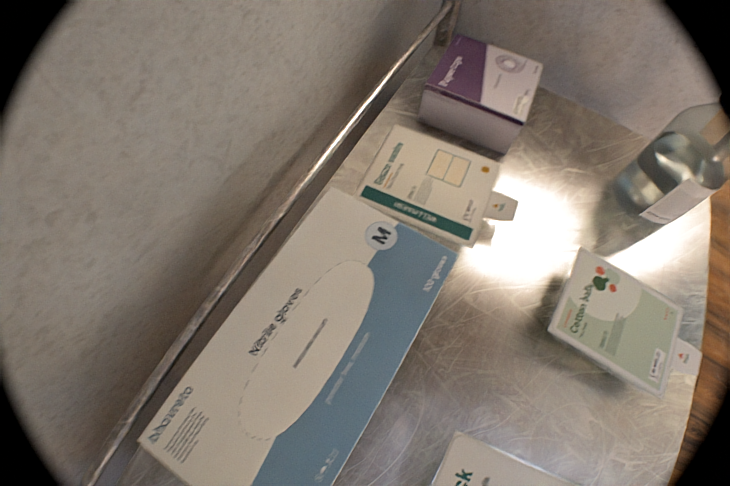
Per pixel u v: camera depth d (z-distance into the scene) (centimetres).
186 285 33.2
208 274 36.0
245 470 19.6
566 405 27.8
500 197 33.6
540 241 34.4
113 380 28.7
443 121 38.9
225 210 33.4
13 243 15.6
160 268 28.5
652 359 26.6
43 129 14.7
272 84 30.5
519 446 26.4
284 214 28.1
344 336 23.3
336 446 20.5
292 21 28.3
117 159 19.9
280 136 36.0
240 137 30.1
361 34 40.7
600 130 41.8
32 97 13.3
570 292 29.0
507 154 39.1
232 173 31.6
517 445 26.4
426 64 45.2
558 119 42.1
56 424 23.4
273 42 27.6
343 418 21.2
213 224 32.7
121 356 28.5
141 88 19.0
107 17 14.8
